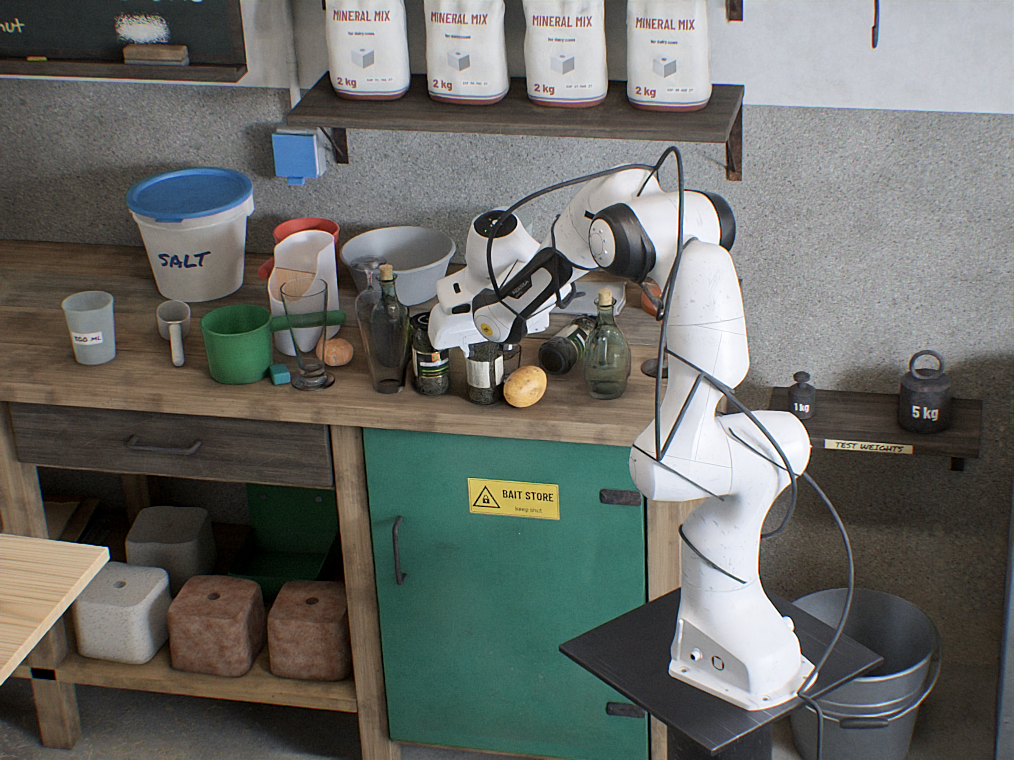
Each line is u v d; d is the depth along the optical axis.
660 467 2.880
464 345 3.504
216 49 4.027
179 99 4.114
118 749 4.182
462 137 4.013
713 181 3.937
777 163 3.891
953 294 3.933
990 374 3.992
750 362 4.097
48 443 3.825
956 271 3.910
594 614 3.724
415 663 3.868
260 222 4.202
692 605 3.019
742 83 3.835
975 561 4.189
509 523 3.675
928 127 3.793
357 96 3.841
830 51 3.769
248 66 4.047
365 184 4.108
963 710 4.169
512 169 4.021
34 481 3.940
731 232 2.974
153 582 4.112
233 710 4.281
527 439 3.586
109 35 4.065
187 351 3.840
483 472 3.638
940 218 3.869
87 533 4.455
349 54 3.806
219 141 4.137
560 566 3.693
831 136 3.843
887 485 4.154
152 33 4.042
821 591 4.102
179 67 4.008
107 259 4.231
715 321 2.866
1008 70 3.711
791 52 3.786
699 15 3.644
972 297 3.927
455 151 4.030
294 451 3.709
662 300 2.893
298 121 3.798
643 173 3.019
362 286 3.957
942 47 3.719
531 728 3.877
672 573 3.661
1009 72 3.712
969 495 4.123
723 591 2.986
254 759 4.133
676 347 2.893
